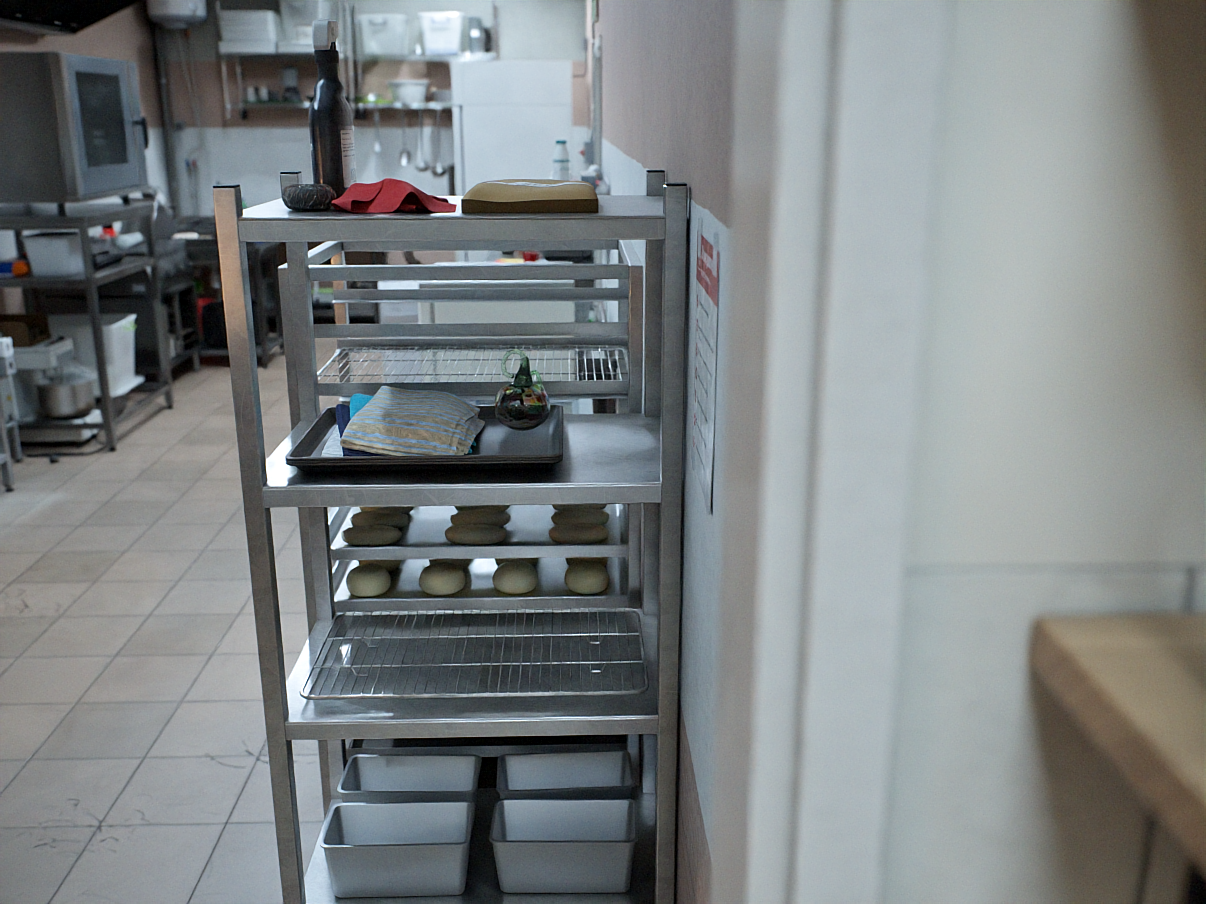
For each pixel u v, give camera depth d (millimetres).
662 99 1921
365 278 1941
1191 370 468
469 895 1880
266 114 9710
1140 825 531
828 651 487
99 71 6149
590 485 1604
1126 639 469
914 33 416
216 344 8361
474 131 8210
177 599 4376
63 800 3094
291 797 1732
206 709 3566
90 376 6392
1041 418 472
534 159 8279
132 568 4675
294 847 1757
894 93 422
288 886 1776
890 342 449
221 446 6391
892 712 497
